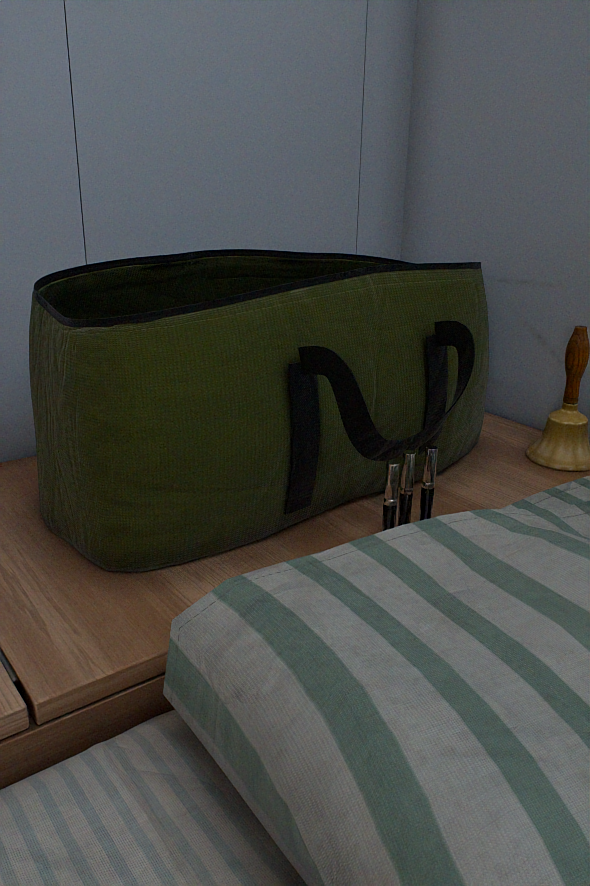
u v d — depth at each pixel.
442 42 0.972
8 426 0.826
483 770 0.309
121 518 0.579
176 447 0.563
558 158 0.873
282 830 0.360
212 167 0.882
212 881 0.370
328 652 0.385
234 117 0.880
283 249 0.980
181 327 0.556
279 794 0.350
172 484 0.574
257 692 0.382
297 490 0.647
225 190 0.902
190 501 0.587
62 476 0.618
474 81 0.945
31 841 0.390
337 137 0.979
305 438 0.628
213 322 0.570
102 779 0.430
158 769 0.438
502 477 0.815
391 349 0.699
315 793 0.331
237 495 0.609
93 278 0.704
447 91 0.982
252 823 0.403
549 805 0.293
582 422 0.836
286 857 0.366
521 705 0.346
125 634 0.531
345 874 0.305
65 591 0.583
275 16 0.874
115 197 0.822
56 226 0.793
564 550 0.448
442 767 0.312
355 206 1.032
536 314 0.941
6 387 0.812
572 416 0.839
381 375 0.689
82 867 0.376
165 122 0.831
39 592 0.581
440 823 0.289
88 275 0.696
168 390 0.551
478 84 0.941
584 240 0.868
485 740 0.325
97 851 0.385
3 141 0.737
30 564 0.620
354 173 1.014
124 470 0.560
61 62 0.747
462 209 1.002
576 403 0.842
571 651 0.378
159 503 0.578
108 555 0.597
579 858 0.272
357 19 0.943
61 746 0.485
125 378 0.541
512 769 0.310
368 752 0.324
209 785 0.427
